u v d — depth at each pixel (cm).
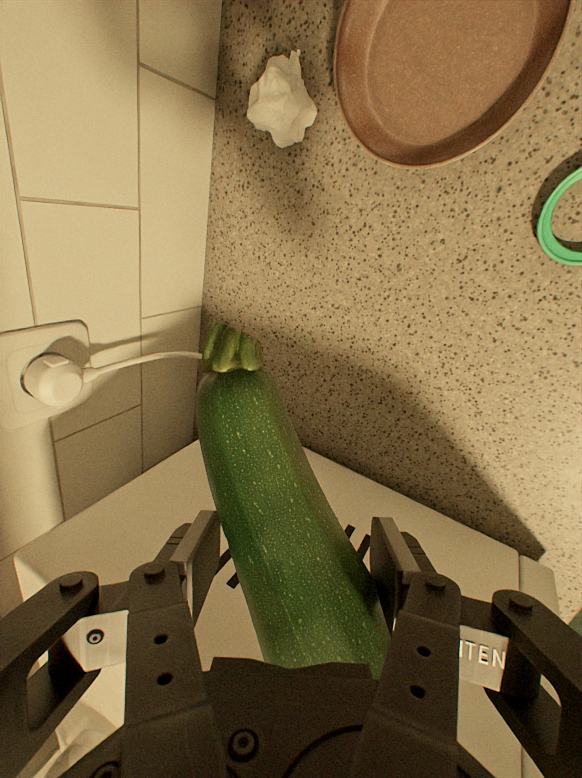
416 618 7.7
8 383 28.3
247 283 40.7
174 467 35.7
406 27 26.6
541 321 28.9
